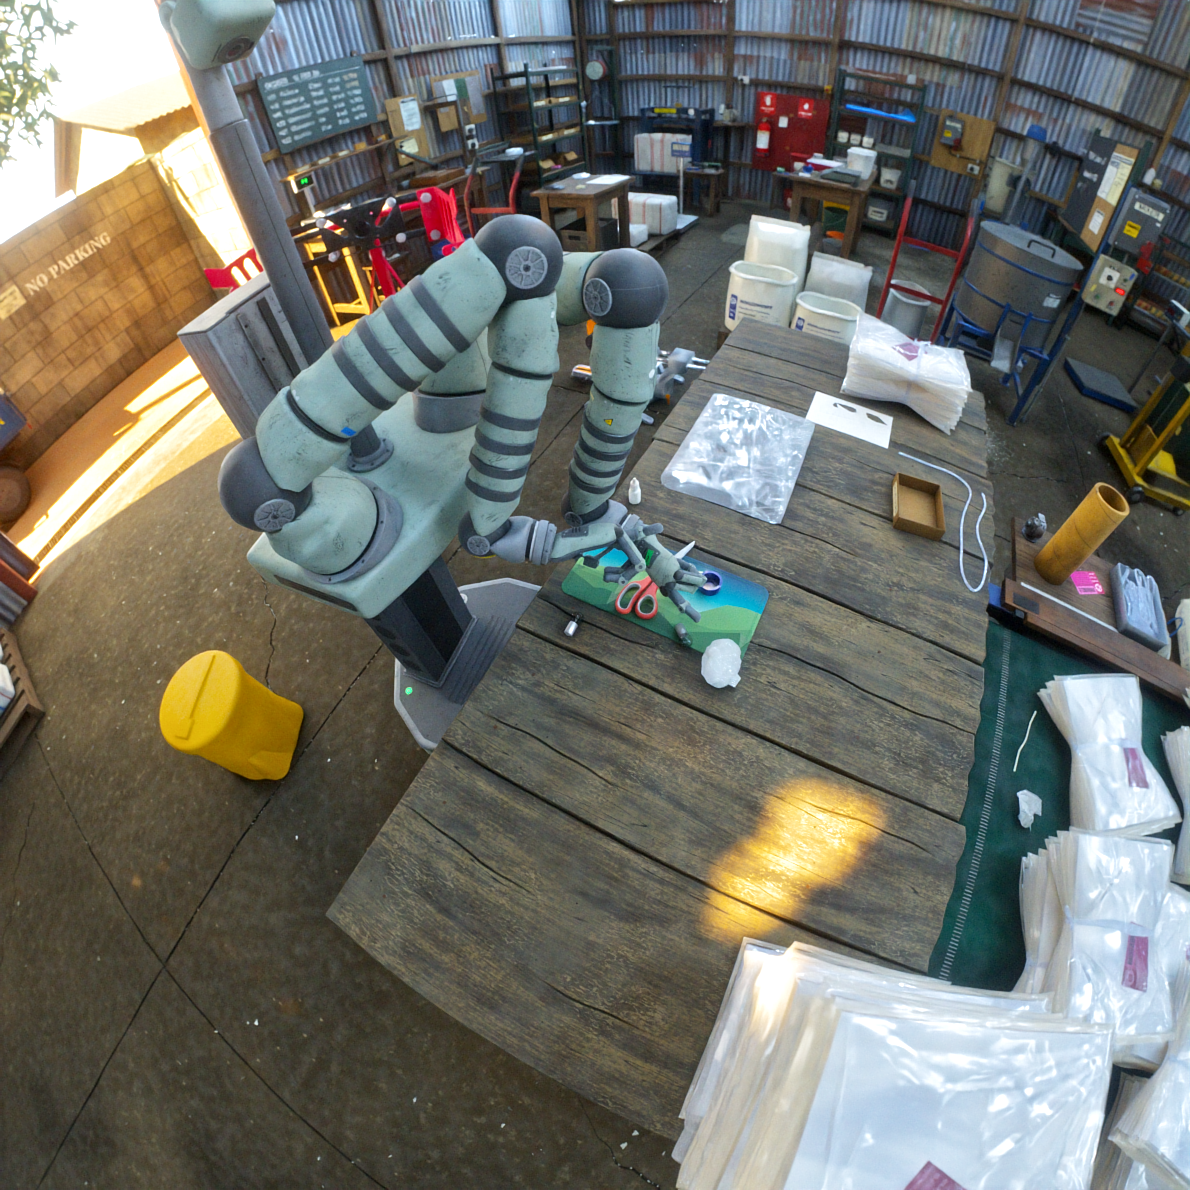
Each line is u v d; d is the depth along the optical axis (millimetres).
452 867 672
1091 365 2847
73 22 2242
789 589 891
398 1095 1011
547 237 436
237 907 1317
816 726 747
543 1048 526
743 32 3343
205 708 1304
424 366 488
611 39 3910
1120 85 1889
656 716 782
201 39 238
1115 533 1889
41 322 2902
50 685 1856
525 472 647
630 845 679
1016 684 809
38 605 2202
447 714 1402
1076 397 2567
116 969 1146
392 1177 861
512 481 638
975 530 938
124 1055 971
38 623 2115
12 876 1292
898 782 682
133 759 1622
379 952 603
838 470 1055
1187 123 1723
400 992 1189
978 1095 231
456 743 779
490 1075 1053
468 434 832
